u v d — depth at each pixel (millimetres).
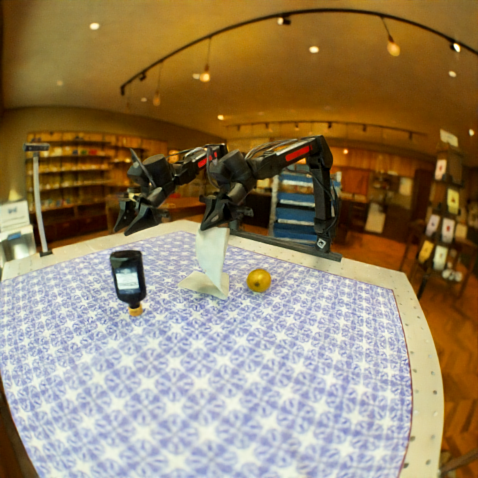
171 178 484
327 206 666
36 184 481
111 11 593
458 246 1371
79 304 353
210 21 1023
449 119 1361
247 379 247
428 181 3203
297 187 5518
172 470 103
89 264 542
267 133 5225
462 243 1303
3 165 1548
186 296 450
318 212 695
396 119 2312
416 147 3240
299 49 1352
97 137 2996
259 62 1721
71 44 794
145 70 1782
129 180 3899
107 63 1428
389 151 3928
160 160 432
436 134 2078
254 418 185
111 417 151
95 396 172
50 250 575
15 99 1106
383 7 352
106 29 821
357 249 3174
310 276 586
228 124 4578
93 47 1023
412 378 195
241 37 1270
